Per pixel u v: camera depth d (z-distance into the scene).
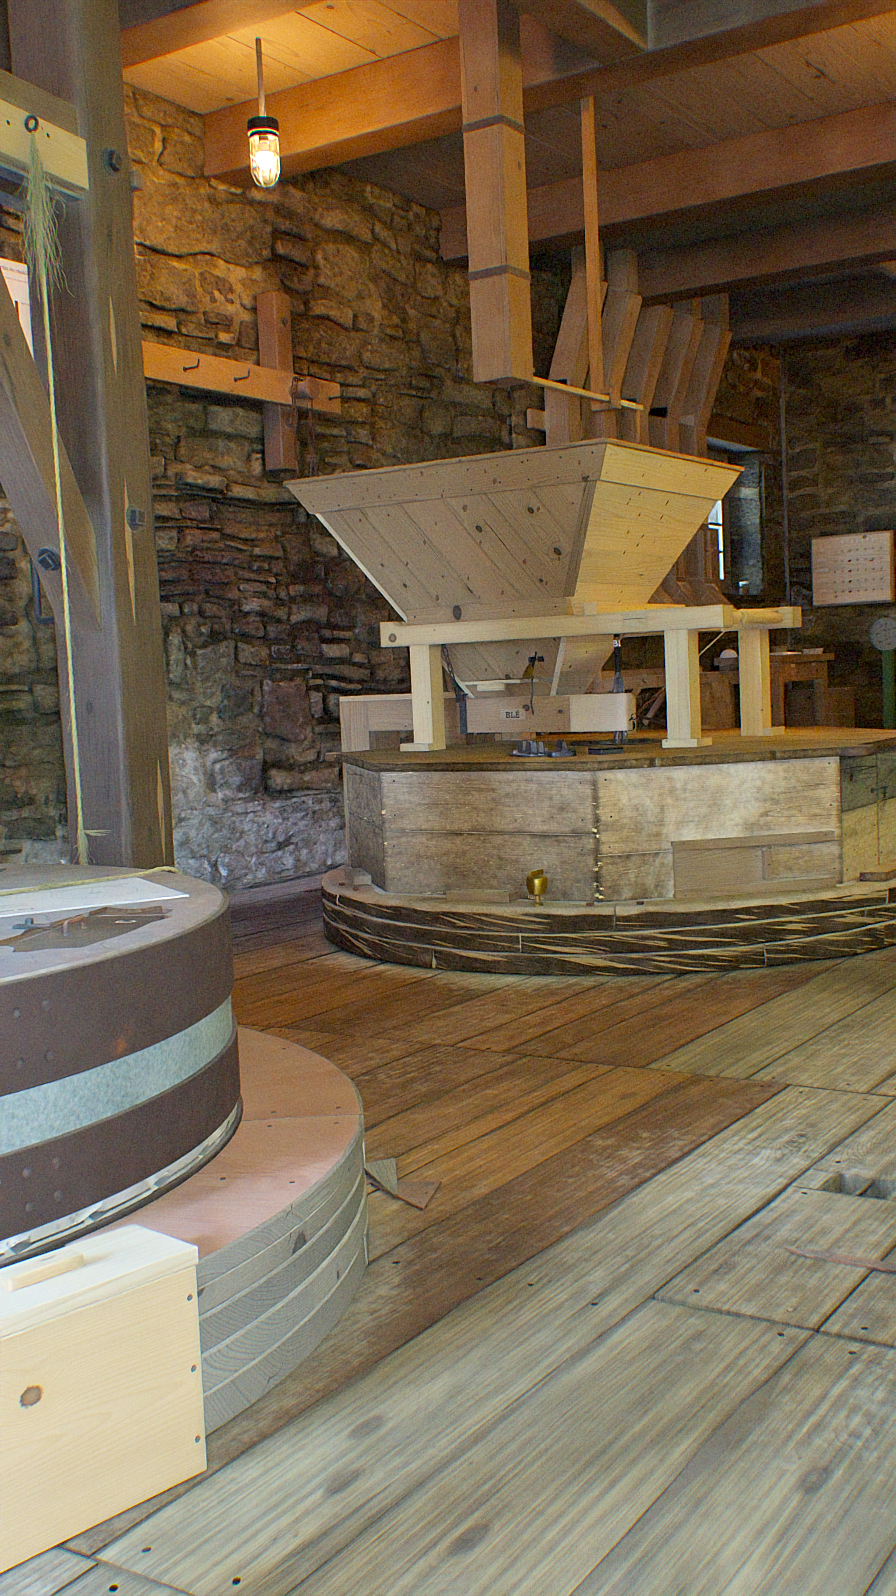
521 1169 2.757
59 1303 1.611
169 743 6.291
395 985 4.440
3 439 2.992
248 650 6.681
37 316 3.172
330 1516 1.650
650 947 4.410
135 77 6.044
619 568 5.337
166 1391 1.708
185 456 6.339
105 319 3.145
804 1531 1.583
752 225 8.462
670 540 5.538
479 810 4.685
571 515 5.011
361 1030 3.897
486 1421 1.842
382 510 5.355
